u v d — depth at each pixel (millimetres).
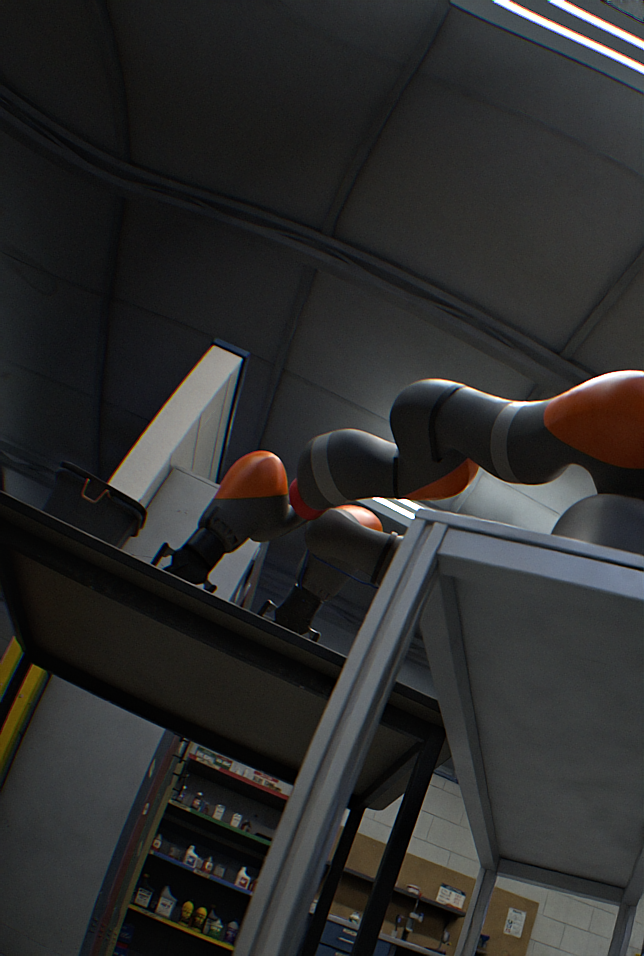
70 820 2048
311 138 2798
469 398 1202
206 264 3597
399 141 2845
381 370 4312
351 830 1769
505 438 1168
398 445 1282
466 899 5993
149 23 2264
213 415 2659
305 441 4996
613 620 885
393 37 2255
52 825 2010
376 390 4470
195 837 5064
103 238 3303
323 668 1233
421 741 1323
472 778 1323
